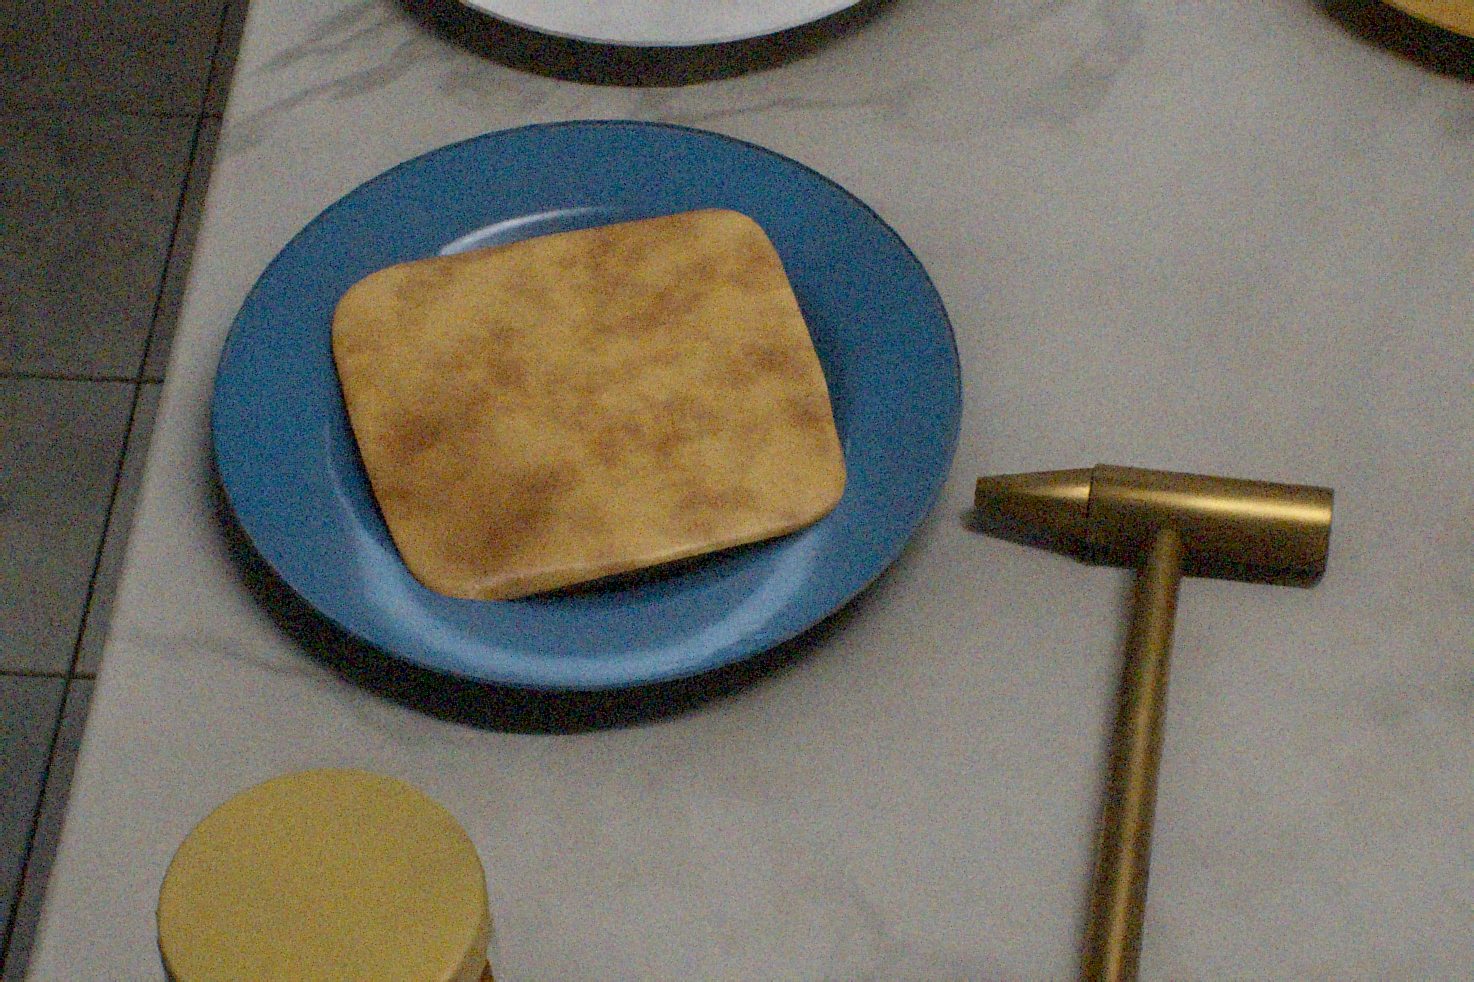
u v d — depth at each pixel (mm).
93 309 2299
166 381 1147
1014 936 1023
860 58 1217
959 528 1104
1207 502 1080
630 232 1149
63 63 2422
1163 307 1152
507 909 1032
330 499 1098
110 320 2294
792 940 1024
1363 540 1098
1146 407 1129
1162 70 1211
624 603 1077
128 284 2310
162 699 1076
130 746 1067
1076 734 1061
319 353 1130
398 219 1159
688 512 1088
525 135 1175
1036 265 1164
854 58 1218
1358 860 1034
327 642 1086
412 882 916
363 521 1094
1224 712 1064
